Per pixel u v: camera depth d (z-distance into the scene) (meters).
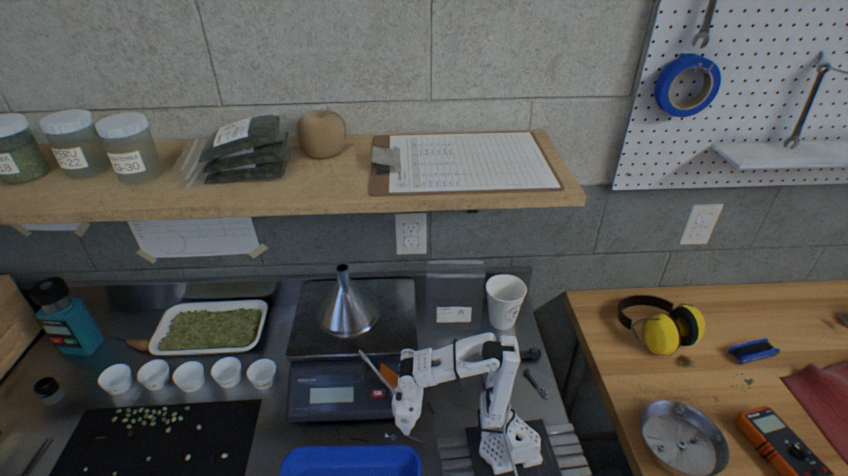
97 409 0.963
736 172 1.026
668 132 0.964
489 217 1.099
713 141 0.980
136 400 0.982
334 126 0.838
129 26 0.827
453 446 0.860
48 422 0.942
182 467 0.864
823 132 0.978
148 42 0.844
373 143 0.916
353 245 1.130
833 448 0.881
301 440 0.908
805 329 1.122
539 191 0.768
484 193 0.766
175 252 1.117
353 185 0.792
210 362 1.062
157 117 0.926
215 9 0.817
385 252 1.146
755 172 1.028
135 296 1.166
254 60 0.871
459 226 1.111
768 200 1.104
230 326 1.129
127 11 0.813
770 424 0.882
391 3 0.824
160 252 1.116
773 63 0.888
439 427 0.928
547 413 0.950
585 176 1.046
